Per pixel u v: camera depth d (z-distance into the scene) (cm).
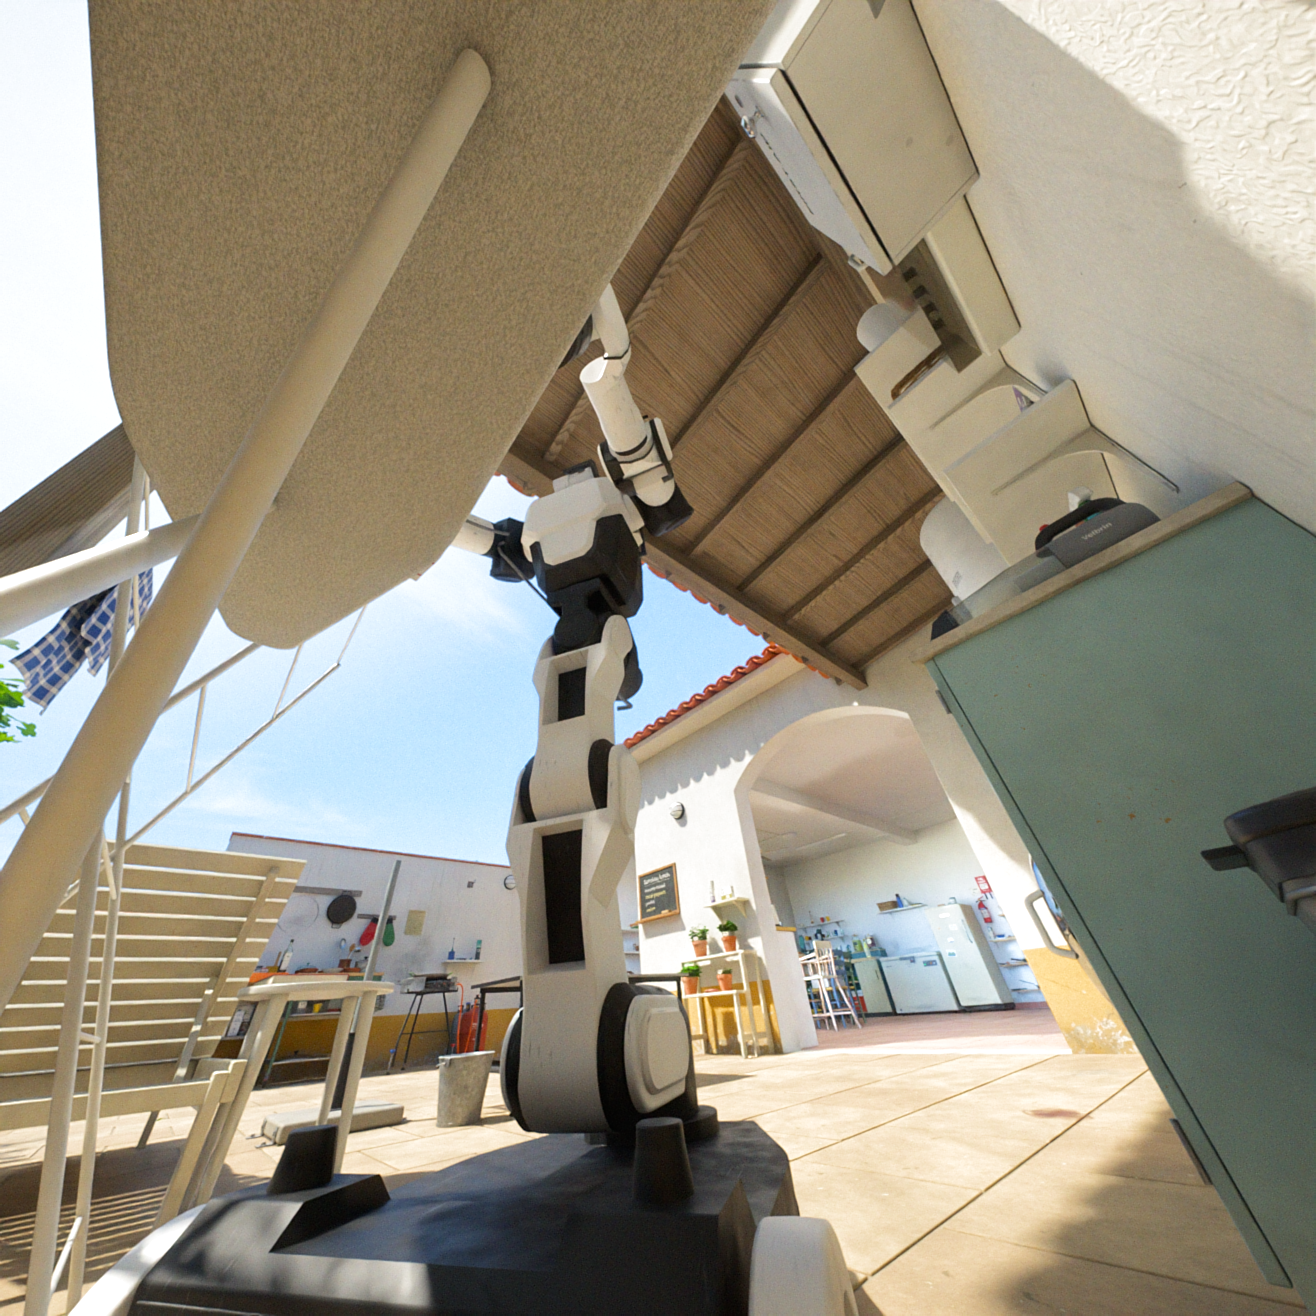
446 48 30.5
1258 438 55.0
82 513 98.9
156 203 35.3
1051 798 68.2
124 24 29.1
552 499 111.2
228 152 33.5
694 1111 69.6
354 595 68.0
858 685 407.9
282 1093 352.4
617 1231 29.7
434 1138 167.9
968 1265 65.7
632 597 112.6
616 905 67.7
